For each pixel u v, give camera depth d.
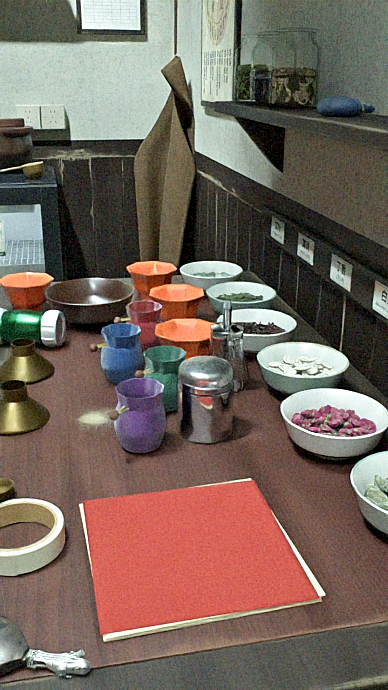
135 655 0.569
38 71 2.501
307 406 0.920
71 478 0.815
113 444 0.890
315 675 0.550
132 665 0.558
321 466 0.843
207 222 2.193
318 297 1.317
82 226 2.739
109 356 1.035
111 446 0.885
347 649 0.575
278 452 0.873
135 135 2.653
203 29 1.997
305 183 1.338
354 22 1.084
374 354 1.099
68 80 2.533
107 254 2.801
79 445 0.887
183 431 0.898
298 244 1.362
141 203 2.443
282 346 1.079
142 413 0.839
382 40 1.001
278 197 1.500
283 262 1.500
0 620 0.586
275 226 1.492
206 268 1.542
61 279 2.237
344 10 1.116
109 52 2.527
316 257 1.275
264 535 0.708
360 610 0.618
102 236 2.770
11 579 0.653
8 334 1.173
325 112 0.966
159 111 2.639
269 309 1.320
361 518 0.745
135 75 2.574
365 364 1.135
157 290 1.317
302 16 1.293
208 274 1.508
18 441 0.896
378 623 0.603
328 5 1.176
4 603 0.624
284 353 1.080
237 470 0.833
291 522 0.738
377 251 1.063
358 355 1.159
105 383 1.063
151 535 0.707
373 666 0.559
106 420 0.951
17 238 2.622
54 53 2.491
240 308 1.276
